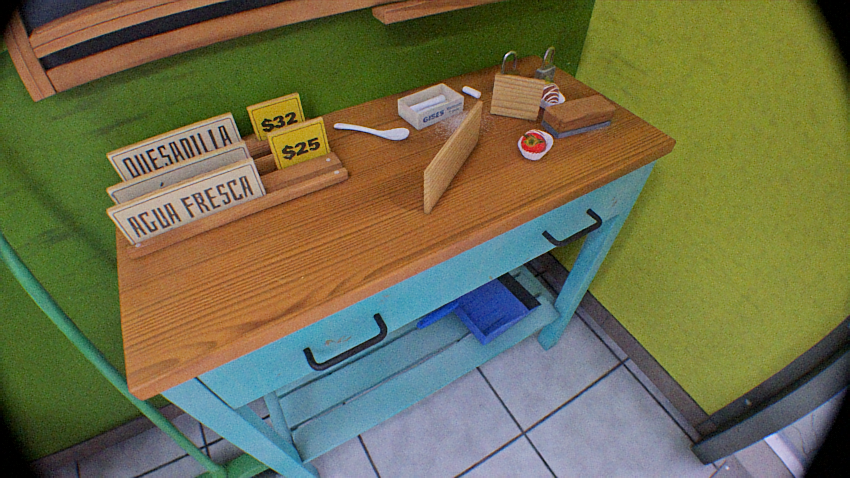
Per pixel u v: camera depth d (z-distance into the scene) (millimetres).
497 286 1144
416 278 526
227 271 478
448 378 969
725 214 785
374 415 910
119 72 501
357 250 499
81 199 581
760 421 783
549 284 1409
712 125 741
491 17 757
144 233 489
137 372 389
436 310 1036
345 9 577
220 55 561
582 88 772
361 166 611
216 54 557
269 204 547
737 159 720
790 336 730
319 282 467
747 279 786
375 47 680
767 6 561
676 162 846
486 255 585
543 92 699
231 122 590
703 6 661
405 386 956
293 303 447
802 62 548
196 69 555
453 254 518
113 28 416
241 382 479
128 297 451
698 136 777
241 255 495
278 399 952
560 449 1042
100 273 683
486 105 727
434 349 1020
